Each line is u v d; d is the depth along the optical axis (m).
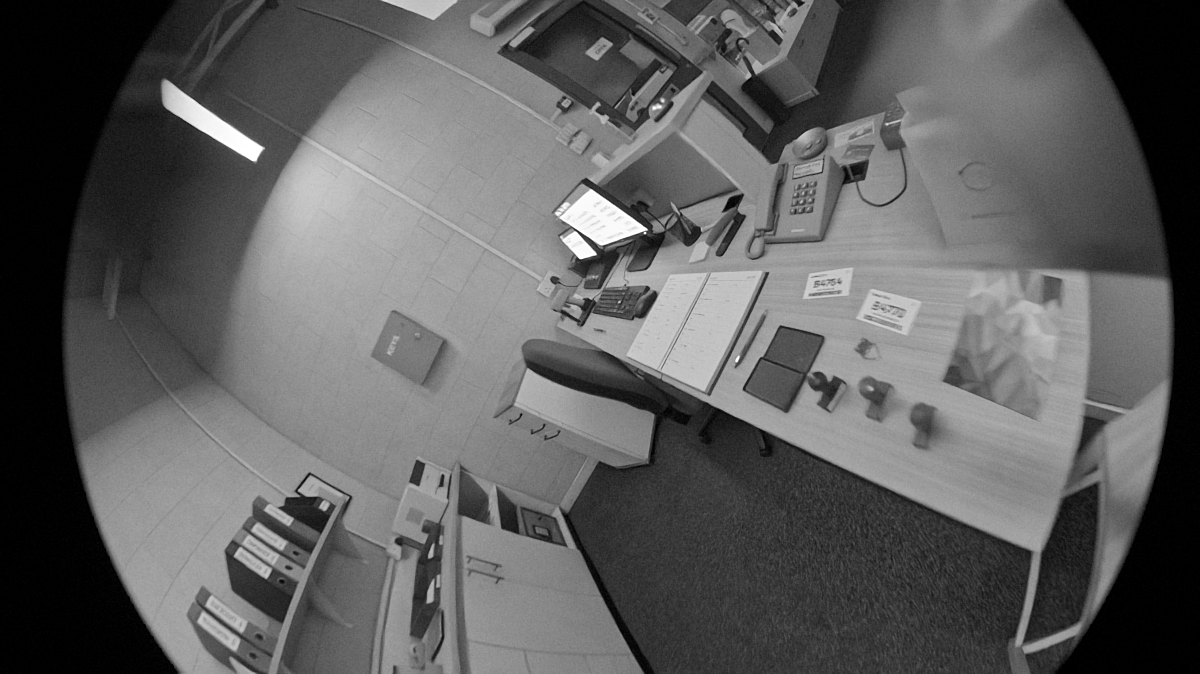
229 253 1.195
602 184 1.252
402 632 0.917
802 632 0.708
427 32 1.497
